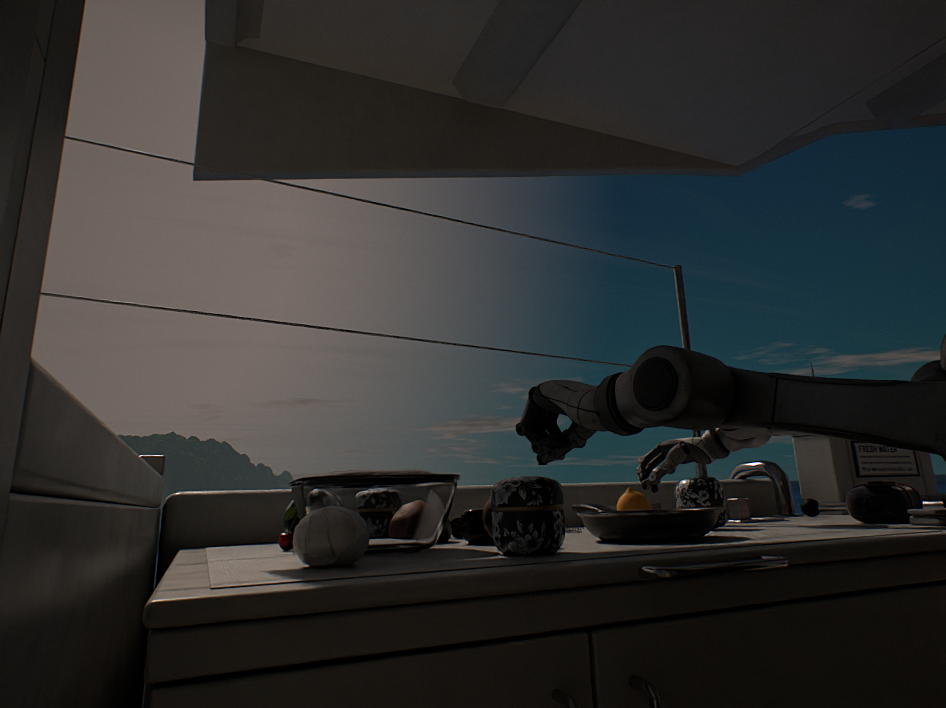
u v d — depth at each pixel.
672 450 1.284
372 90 1.555
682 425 0.583
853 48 1.518
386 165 1.519
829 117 1.796
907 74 1.621
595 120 1.775
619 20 1.404
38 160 0.247
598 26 1.420
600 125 1.800
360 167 1.490
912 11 1.408
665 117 1.771
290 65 1.480
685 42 1.479
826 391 0.530
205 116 1.366
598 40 1.463
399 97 1.582
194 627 0.463
